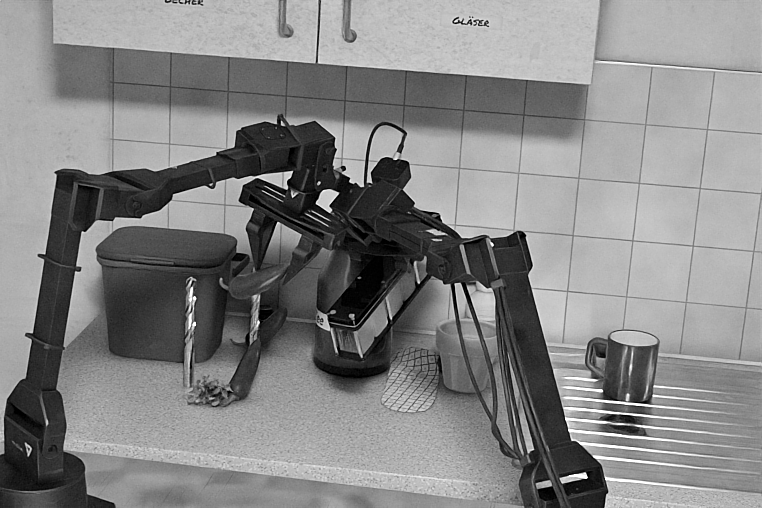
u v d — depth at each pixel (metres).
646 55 2.452
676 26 2.433
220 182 2.596
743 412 2.365
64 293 1.762
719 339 2.562
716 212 2.501
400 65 2.183
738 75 2.434
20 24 2.571
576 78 2.156
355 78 2.515
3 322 2.733
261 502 1.955
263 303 2.649
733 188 2.486
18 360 2.751
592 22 2.131
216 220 2.616
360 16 2.170
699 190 2.494
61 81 2.590
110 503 1.907
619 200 2.516
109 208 1.737
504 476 2.073
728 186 2.486
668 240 2.525
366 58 2.186
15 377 2.761
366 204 2.005
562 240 2.548
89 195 1.743
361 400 2.311
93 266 2.680
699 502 2.028
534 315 1.758
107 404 2.238
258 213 2.024
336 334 2.381
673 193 2.501
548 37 2.145
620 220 2.526
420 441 2.172
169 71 2.552
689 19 2.427
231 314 2.659
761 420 2.337
